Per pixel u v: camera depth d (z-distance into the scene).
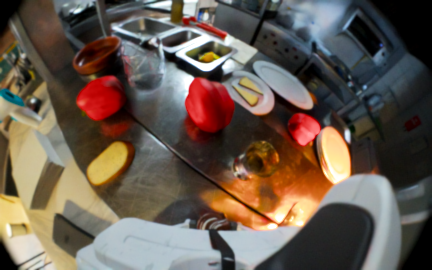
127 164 0.180
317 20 0.967
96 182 0.150
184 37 0.389
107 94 0.168
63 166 0.148
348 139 0.400
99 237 0.060
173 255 0.069
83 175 0.160
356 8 0.387
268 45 1.216
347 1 0.476
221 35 0.486
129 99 0.237
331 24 0.873
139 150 0.203
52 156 0.130
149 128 0.222
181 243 0.084
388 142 0.852
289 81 0.443
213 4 2.034
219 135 0.243
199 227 0.143
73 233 0.100
